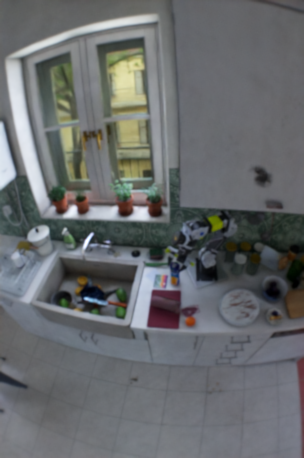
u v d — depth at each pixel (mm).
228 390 1317
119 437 1038
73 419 1140
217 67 529
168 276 1285
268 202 787
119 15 643
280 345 1100
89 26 698
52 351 1678
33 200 1400
